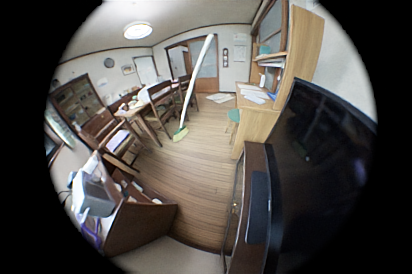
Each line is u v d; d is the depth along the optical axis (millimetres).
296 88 179
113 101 1203
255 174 369
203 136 1251
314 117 116
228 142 1131
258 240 126
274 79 667
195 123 1510
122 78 1351
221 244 286
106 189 135
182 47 2742
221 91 2764
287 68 228
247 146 531
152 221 241
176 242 257
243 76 2195
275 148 313
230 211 469
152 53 1976
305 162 130
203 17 873
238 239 154
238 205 349
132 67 1512
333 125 61
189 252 187
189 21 966
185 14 690
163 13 500
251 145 534
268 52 553
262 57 469
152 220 244
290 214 101
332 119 63
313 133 119
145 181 719
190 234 359
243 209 259
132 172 781
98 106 890
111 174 407
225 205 563
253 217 213
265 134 546
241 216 235
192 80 467
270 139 376
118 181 382
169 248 173
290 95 218
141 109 690
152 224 232
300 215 71
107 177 181
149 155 1014
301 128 167
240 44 1520
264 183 322
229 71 2202
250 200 277
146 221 205
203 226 423
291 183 158
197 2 415
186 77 1118
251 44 1427
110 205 92
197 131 1344
